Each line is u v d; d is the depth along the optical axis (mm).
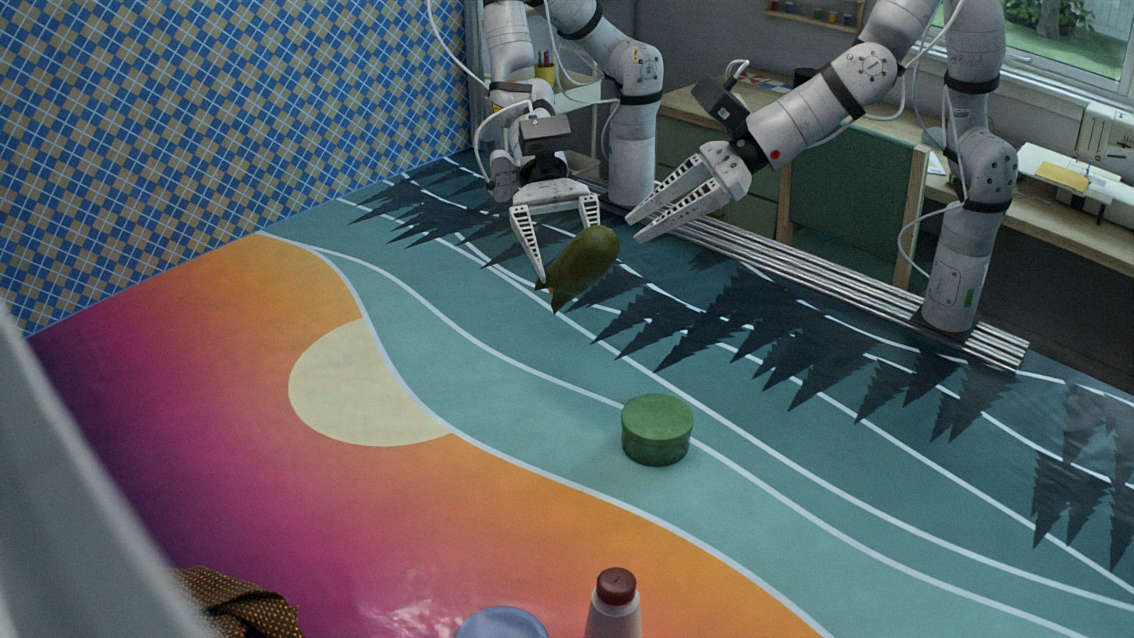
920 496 958
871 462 1016
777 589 849
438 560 893
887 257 2045
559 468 1022
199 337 1280
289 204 1648
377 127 1746
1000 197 1093
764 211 2494
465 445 1060
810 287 1390
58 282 1301
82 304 1356
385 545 911
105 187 1312
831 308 1338
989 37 955
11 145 1138
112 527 77
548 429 1087
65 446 87
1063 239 1810
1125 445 1010
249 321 1320
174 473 1003
